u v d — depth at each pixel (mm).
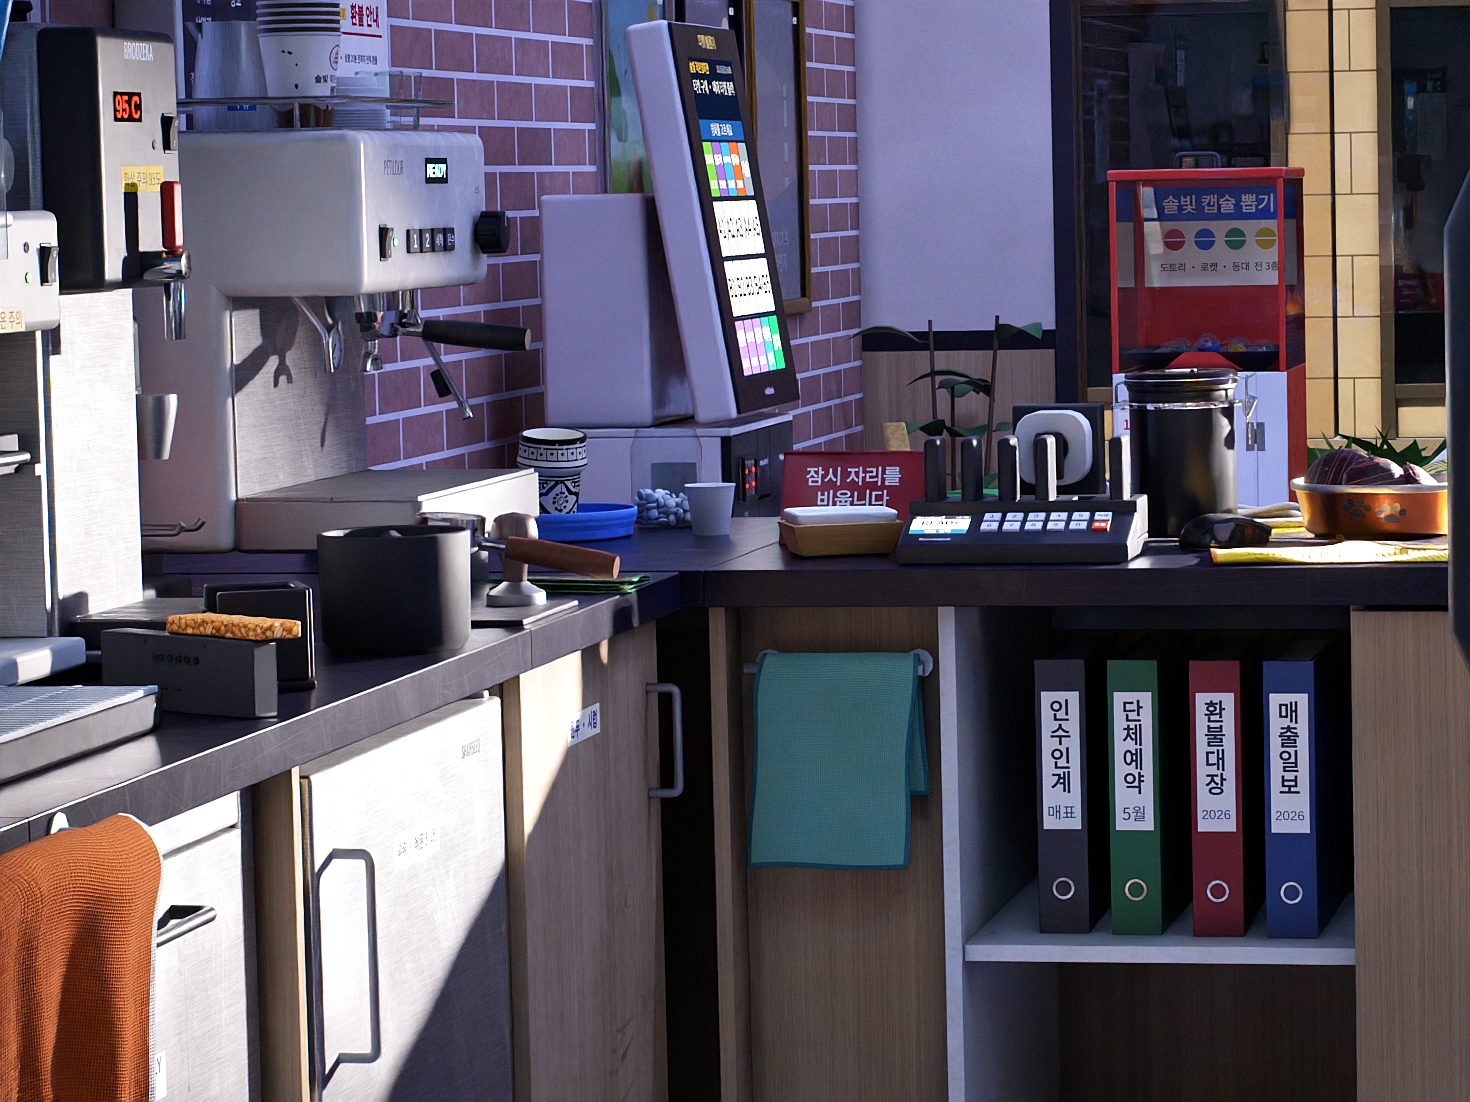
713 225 6263
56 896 2762
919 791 4691
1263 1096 5291
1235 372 4936
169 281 3864
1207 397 4903
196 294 4229
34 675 3575
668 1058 5412
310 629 3610
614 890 4470
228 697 3428
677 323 6253
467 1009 4004
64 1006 2804
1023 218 8941
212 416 4235
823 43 8669
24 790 3032
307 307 4255
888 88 8967
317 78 4271
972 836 4750
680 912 5395
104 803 3031
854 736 4661
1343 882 4923
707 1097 5407
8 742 3062
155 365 4241
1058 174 8921
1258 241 8838
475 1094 4027
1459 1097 4584
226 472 4242
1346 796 5246
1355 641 4565
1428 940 4577
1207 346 8647
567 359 6305
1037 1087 5159
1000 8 8916
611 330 6290
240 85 4505
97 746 3229
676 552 4888
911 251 8985
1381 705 4566
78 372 3778
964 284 8972
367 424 5826
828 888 4752
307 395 4456
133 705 3295
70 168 3700
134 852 2873
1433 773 4562
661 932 4659
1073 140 8911
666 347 6385
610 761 4459
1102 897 4848
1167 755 4768
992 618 4882
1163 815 4738
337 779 3645
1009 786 4984
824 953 4759
